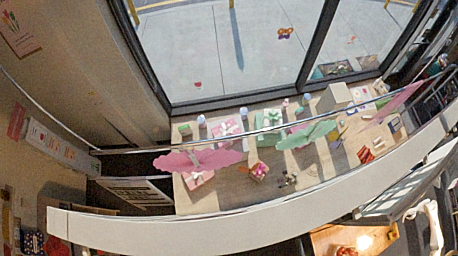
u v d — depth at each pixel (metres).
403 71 2.552
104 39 0.822
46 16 0.518
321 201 0.324
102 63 0.940
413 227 1.363
